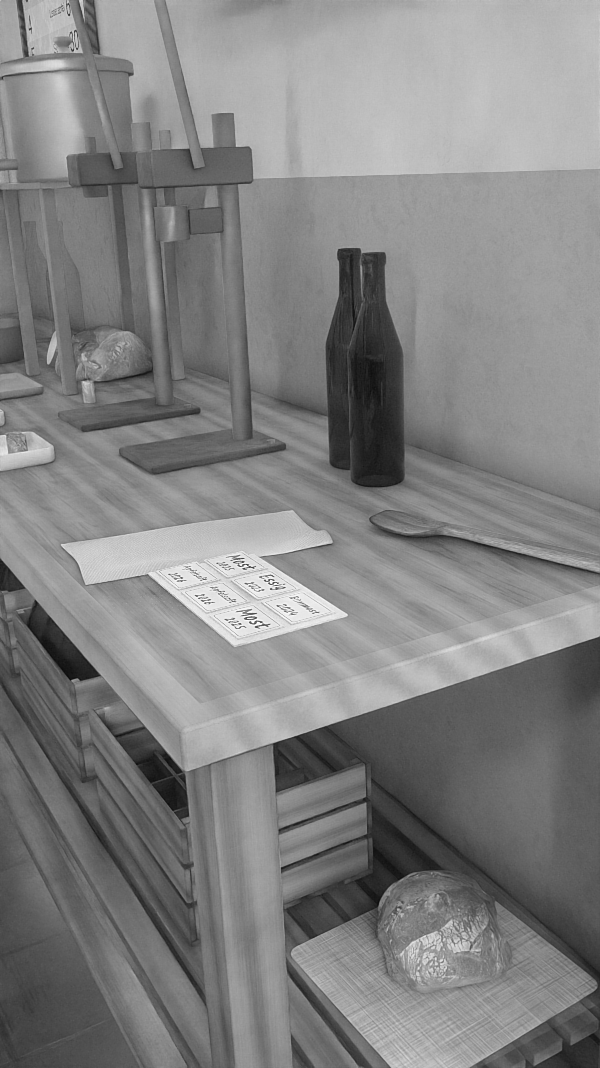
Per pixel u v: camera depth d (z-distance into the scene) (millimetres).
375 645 933
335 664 901
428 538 1191
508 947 1418
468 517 1254
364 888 1615
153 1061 1303
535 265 1282
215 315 2132
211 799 866
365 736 1922
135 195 2383
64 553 1196
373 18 1469
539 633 972
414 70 1412
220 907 902
